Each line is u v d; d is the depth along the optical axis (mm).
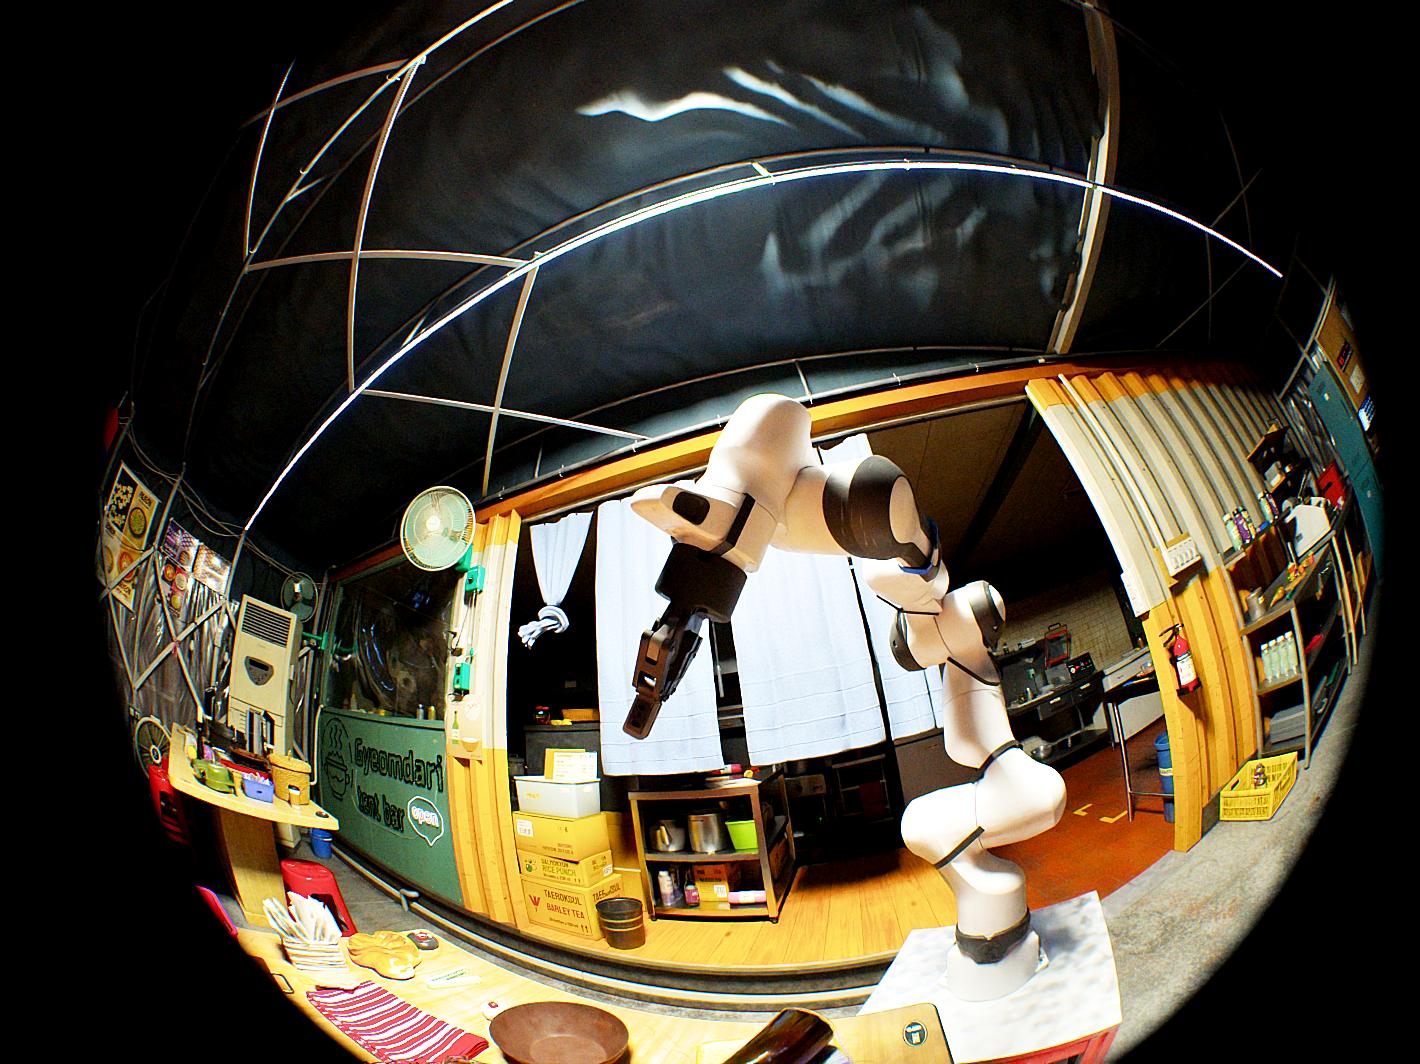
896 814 3311
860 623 1571
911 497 362
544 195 1098
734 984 855
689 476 2094
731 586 342
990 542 3664
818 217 1304
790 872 1765
